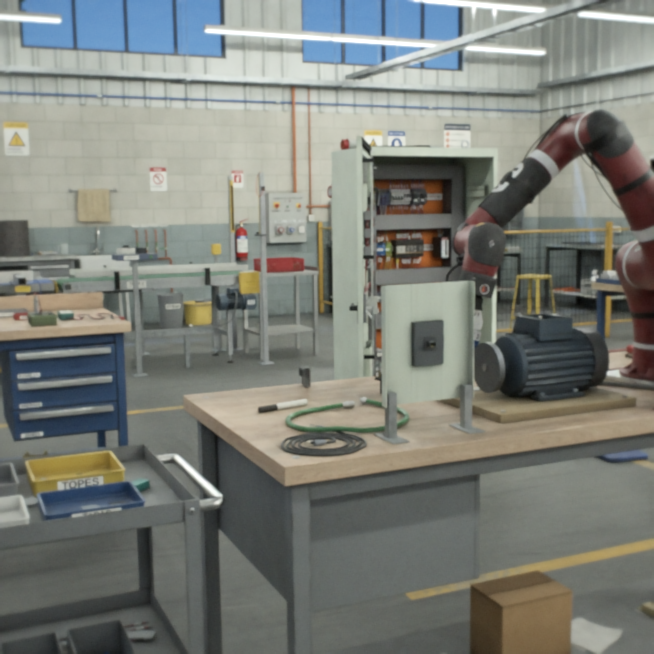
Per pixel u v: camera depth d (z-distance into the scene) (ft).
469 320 6.555
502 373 7.053
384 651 8.078
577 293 38.526
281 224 37.253
